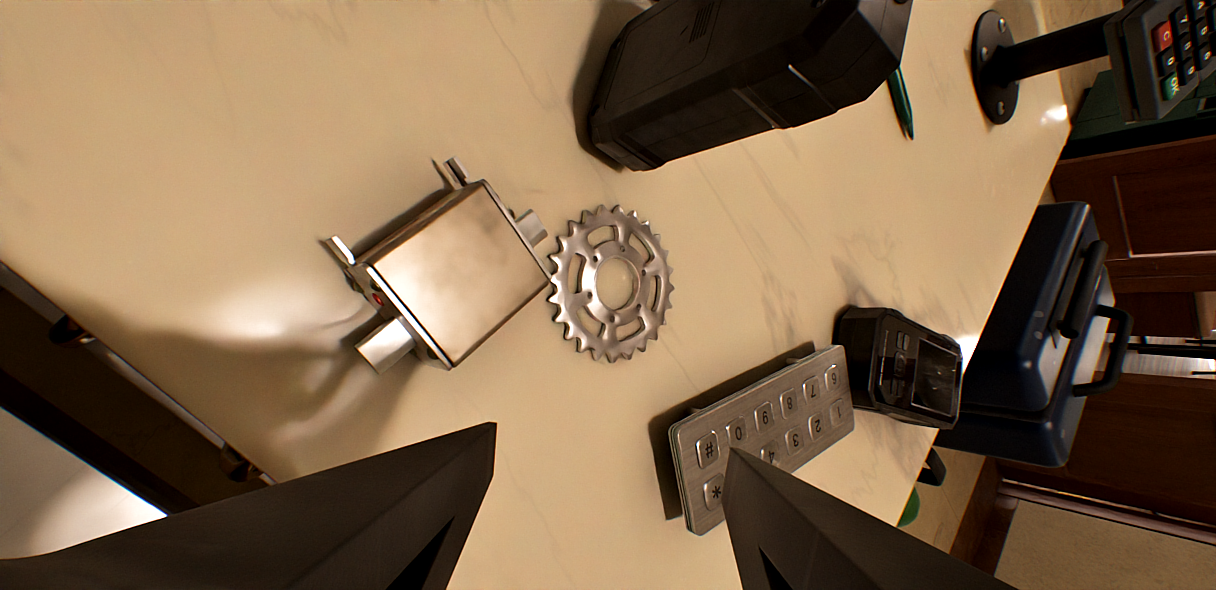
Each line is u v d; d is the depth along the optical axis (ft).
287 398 0.592
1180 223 8.599
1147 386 5.719
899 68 1.312
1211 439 5.740
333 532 0.168
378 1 0.648
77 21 0.497
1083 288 2.430
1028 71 1.634
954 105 1.558
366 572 0.179
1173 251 8.931
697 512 0.855
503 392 0.740
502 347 0.740
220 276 0.558
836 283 1.207
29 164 0.478
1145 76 1.296
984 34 1.646
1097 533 6.988
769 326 1.071
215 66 0.556
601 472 0.835
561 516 0.793
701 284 0.962
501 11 0.741
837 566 0.196
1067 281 2.481
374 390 0.644
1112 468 6.760
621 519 0.857
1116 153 8.546
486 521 0.725
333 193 0.619
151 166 0.527
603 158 0.839
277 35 0.588
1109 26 1.289
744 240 1.029
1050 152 2.033
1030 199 1.909
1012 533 7.516
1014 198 1.822
